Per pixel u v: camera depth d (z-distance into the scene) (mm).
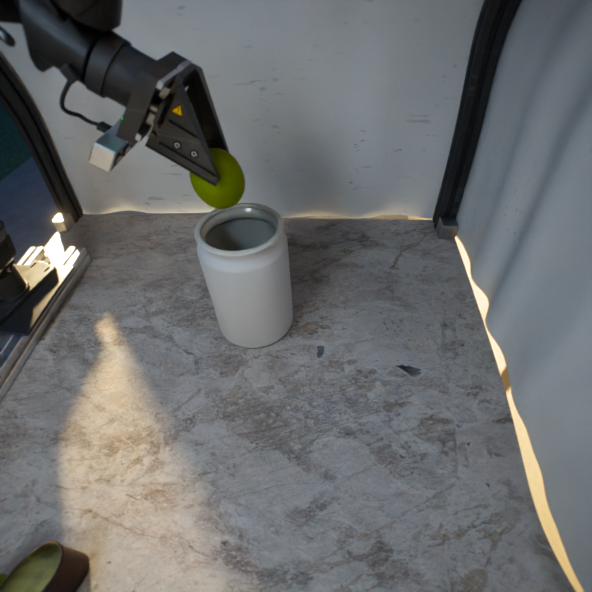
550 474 445
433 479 477
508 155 596
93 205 958
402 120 745
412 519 444
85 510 460
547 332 468
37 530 446
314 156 813
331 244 840
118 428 546
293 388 581
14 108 743
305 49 659
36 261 756
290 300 625
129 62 319
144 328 685
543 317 485
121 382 604
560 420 431
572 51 431
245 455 511
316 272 774
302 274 772
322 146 796
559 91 447
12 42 309
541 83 475
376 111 730
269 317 588
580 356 397
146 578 405
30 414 562
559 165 432
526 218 550
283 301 592
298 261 803
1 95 722
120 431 542
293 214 921
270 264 517
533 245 503
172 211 959
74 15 285
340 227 886
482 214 714
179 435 536
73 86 739
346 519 449
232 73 709
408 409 549
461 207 804
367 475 486
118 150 363
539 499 861
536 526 425
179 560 419
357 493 470
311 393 574
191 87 379
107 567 414
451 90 686
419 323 664
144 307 723
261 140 800
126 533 440
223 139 419
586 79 412
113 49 311
